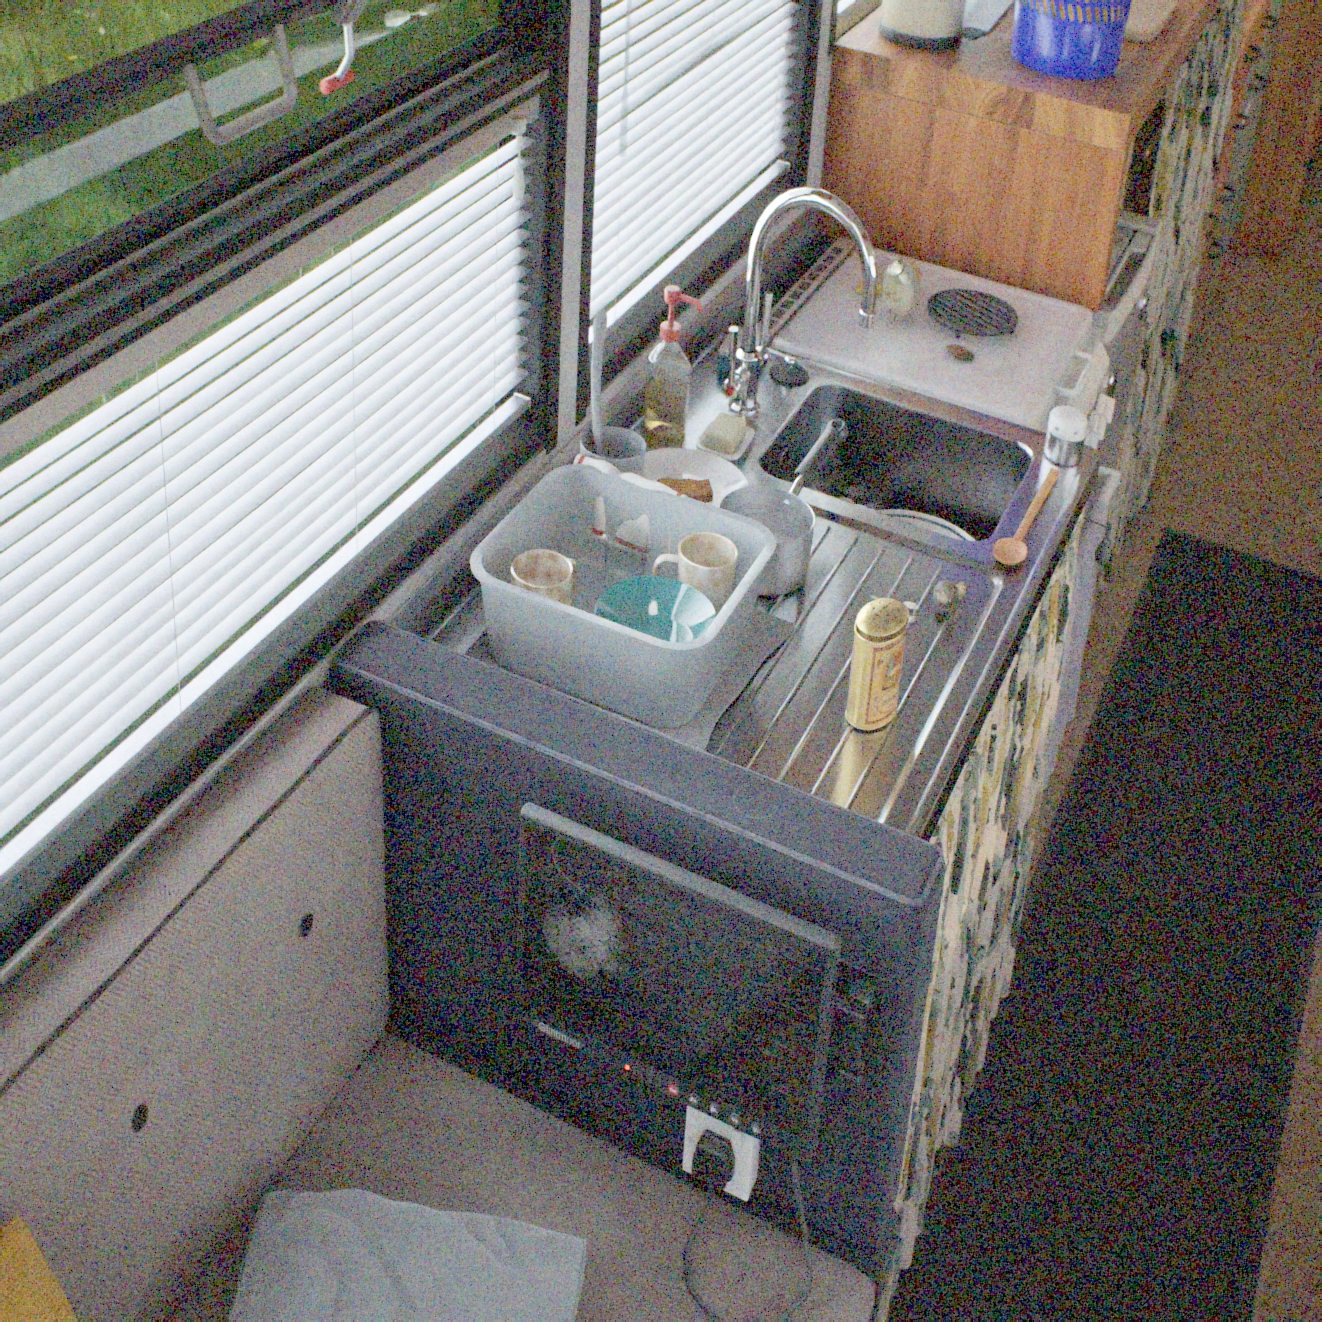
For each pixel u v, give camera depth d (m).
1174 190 3.921
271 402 1.889
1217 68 4.203
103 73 1.394
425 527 2.254
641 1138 2.106
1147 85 3.277
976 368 3.026
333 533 2.082
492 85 2.159
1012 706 2.524
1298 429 5.219
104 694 1.731
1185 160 4.013
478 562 2.188
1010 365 3.046
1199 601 4.401
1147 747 3.901
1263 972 3.362
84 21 7.628
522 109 2.264
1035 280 3.315
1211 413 5.257
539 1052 2.131
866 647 2.145
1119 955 3.368
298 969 1.961
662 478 2.634
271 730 1.967
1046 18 3.245
